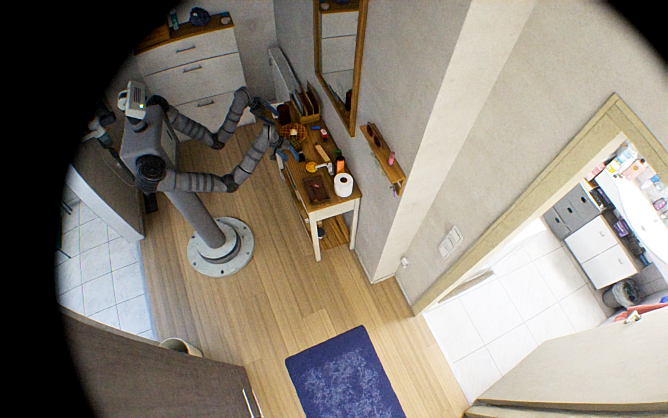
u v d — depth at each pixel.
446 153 1.179
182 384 1.024
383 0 0.898
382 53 1.037
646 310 1.827
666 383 0.932
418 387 2.223
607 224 2.503
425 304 2.128
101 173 1.798
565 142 0.778
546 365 1.969
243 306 2.222
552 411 1.438
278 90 2.521
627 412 1.085
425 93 0.909
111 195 1.891
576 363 1.672
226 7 2.013
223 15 2.000
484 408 2.028
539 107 0.806
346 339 2.264
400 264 2.328
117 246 2.198
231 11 2.065
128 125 1.187
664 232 2.244
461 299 2.572
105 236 2.205
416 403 2.175
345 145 1.801
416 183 1.289
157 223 2.341
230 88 2.454
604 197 2.479
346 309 2.358
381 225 1.734
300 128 1.940
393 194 1.331
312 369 2.135
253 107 1.576
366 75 1.215
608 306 2.806
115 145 2.145
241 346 2.109
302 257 2.462
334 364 2.176
